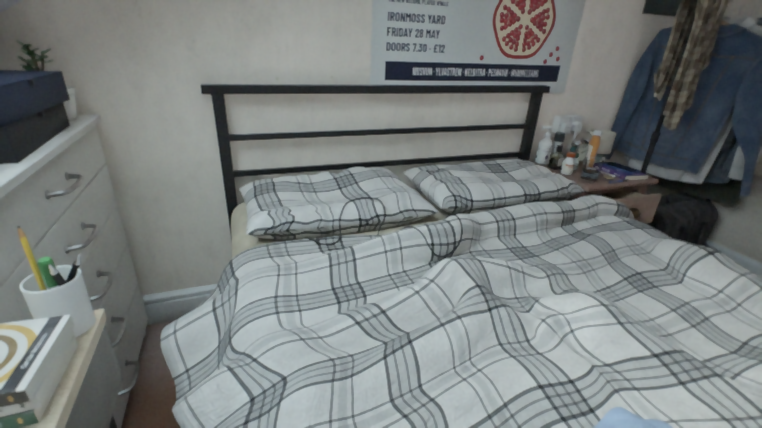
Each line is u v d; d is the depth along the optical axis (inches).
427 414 24.83
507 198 56.35
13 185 27.93
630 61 77.28
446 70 64.12
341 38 56.42
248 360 28.05
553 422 24.65
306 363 27.37
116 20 46.62
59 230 35.25
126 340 49.65
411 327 31.64
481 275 35.97
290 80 56.33
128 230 57.00
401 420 24.37
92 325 23.32
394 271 39.59
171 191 56.87
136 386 52.79
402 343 29.34
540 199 58.84
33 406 17.36
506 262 38.31
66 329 20.32
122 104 50.33
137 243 58.22
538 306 34.11
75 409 19.95
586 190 65.15
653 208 68.98
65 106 43.03
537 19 66.14
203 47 50.88
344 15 55.29
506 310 32.99
